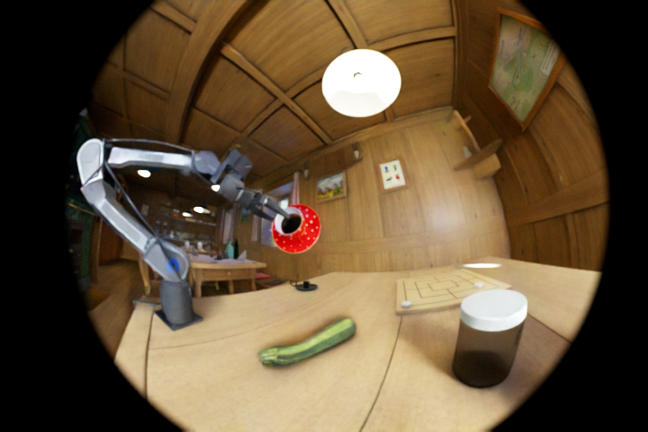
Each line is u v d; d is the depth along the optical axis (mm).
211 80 701
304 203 1890
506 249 632
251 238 2424
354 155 1638
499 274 229
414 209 1185
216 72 652
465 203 938
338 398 58
